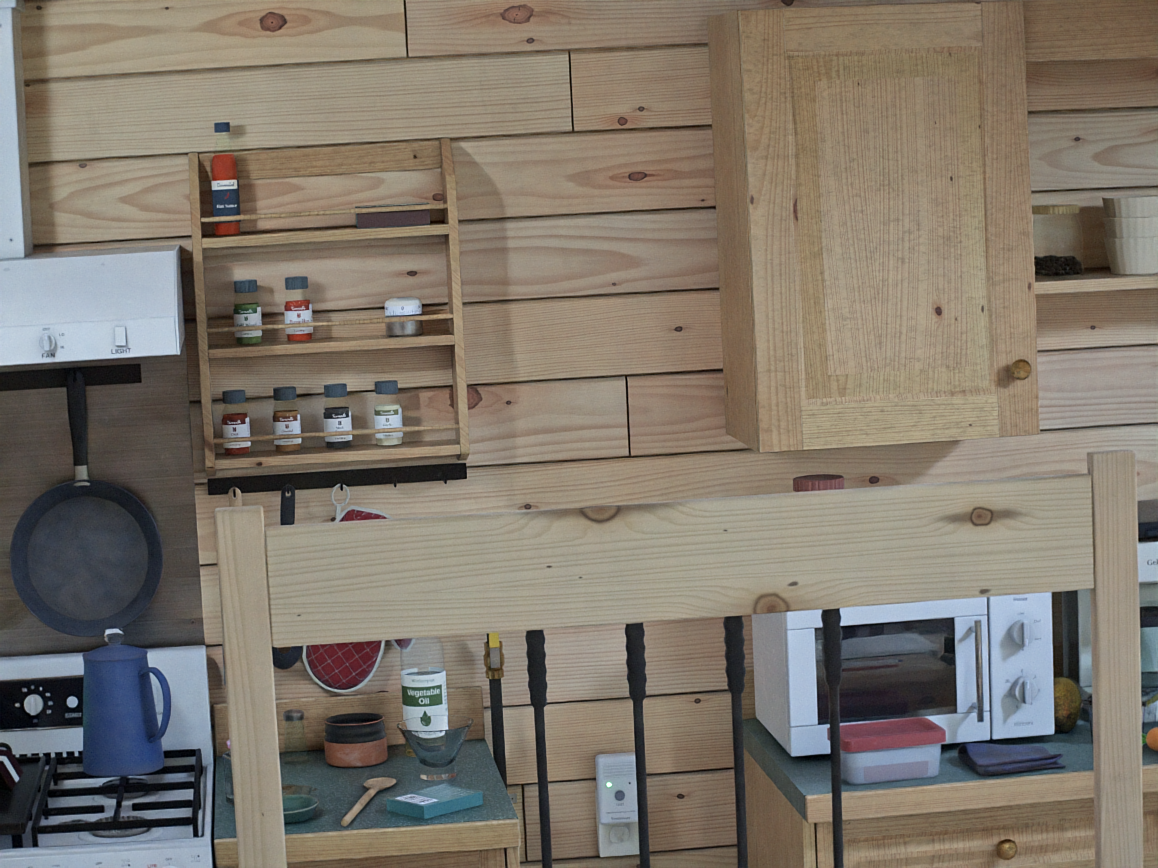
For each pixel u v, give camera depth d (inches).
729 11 192.55
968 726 182.85
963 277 183.20
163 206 189.40
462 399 188.76
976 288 183.53
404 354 192.18
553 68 191.54
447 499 193.43
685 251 193.72
